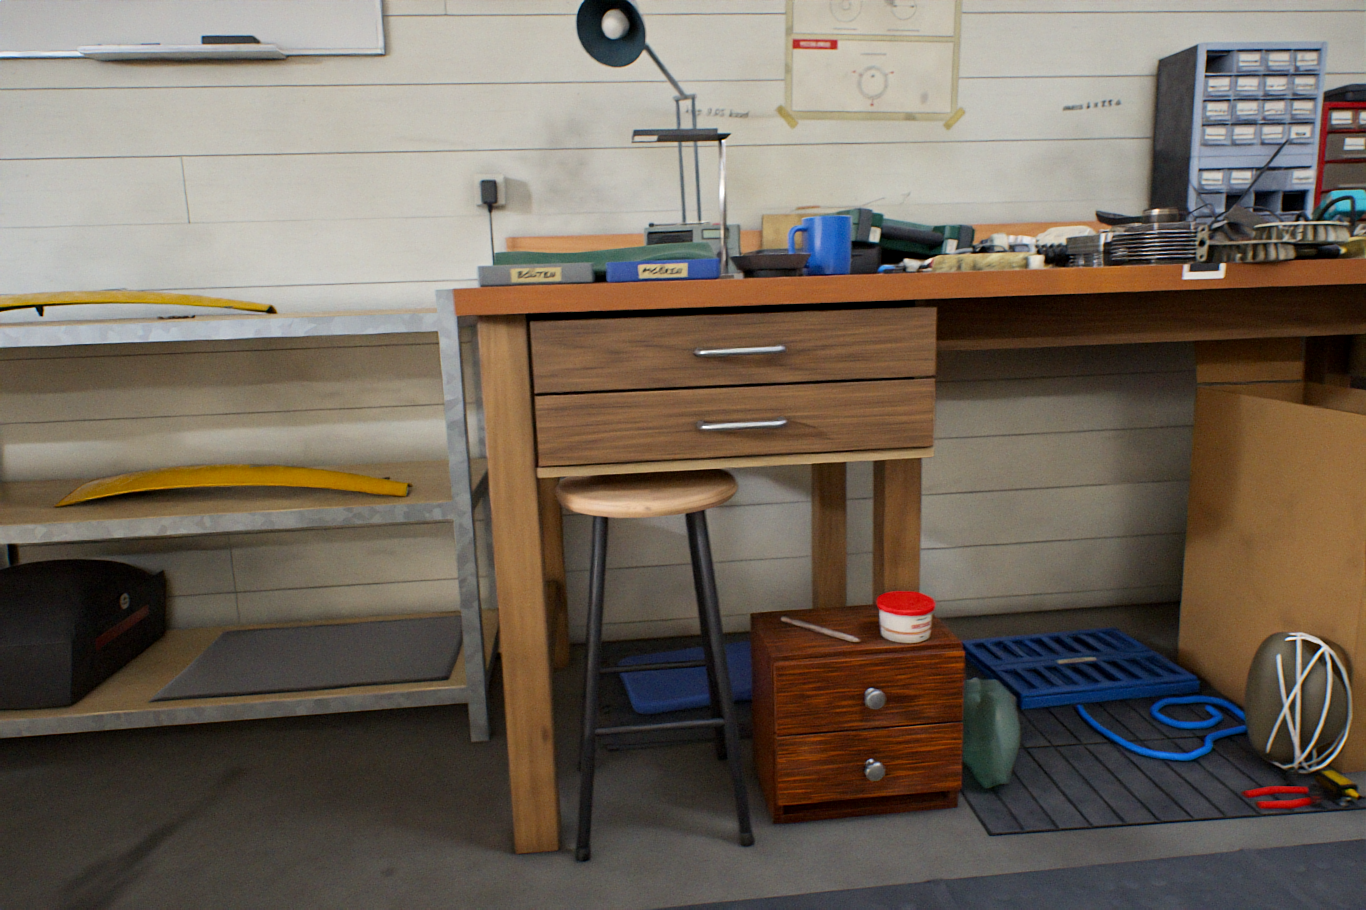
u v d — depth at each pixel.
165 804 1.589
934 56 2.077
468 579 1.716
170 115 1.936
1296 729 1.506
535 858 1.405
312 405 2.072
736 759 1.405
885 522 1.615
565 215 2.055
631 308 1.242
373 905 1.309
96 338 1.576
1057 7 2.087
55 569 1.819
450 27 1.963
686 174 2.067
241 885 1.363
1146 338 1.623
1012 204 2.156
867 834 1.437
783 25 2.032
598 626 1.370
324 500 1.726
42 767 1.731
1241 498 1.783
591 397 1.273
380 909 1.300
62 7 1.870
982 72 2.095
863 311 1.291
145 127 1.935
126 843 1.479
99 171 1.941
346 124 1.975
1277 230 1.365
